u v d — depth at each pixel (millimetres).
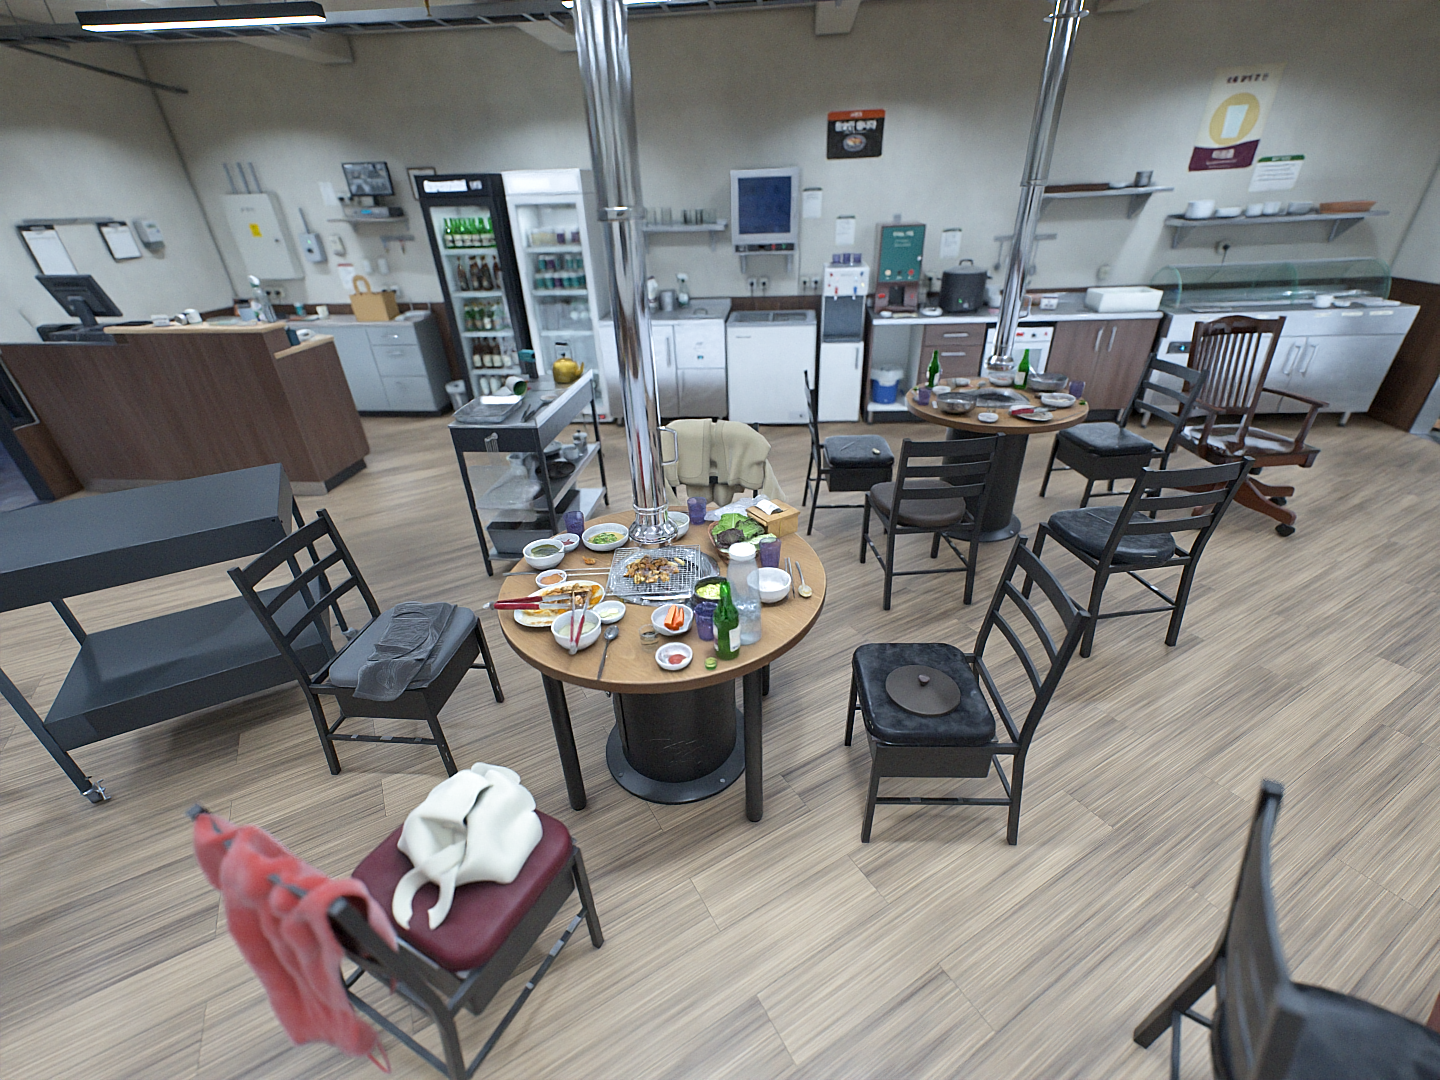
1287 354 4601
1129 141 4662
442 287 5112
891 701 1842
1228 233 4881
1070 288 5162
